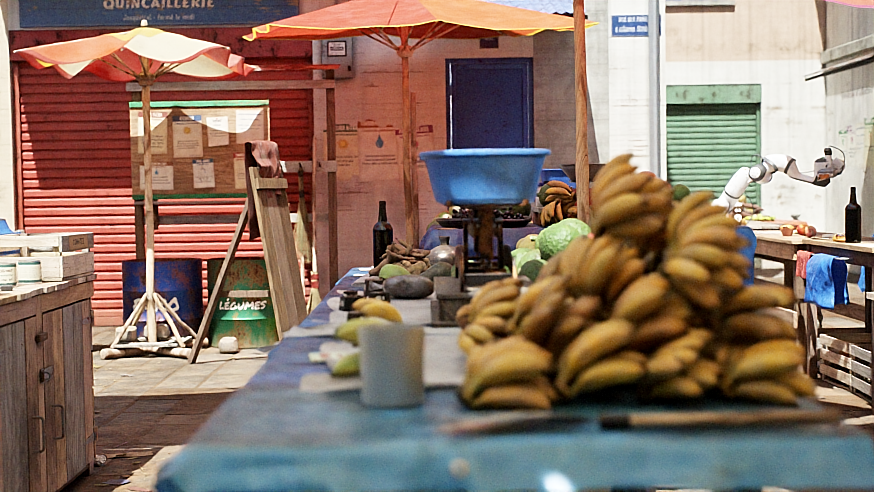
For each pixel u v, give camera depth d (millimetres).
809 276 6437
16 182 10099
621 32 10018
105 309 10186
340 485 1569
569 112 10048
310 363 2368
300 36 9550
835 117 15400
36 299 4087
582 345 1839
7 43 9985
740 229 4225
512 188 2927
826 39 15694
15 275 4177
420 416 1786
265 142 7495
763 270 12146
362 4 8187
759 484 1563
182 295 8613
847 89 14949
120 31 9998
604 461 1587
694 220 1963
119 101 10104
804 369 7021
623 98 10046
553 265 2310
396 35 9761
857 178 14654
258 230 7636
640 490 2749
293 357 2459
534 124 10049
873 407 5767
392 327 1949
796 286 7004
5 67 9993
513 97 10098
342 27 7687
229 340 8319
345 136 10038
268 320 8621
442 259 4798
